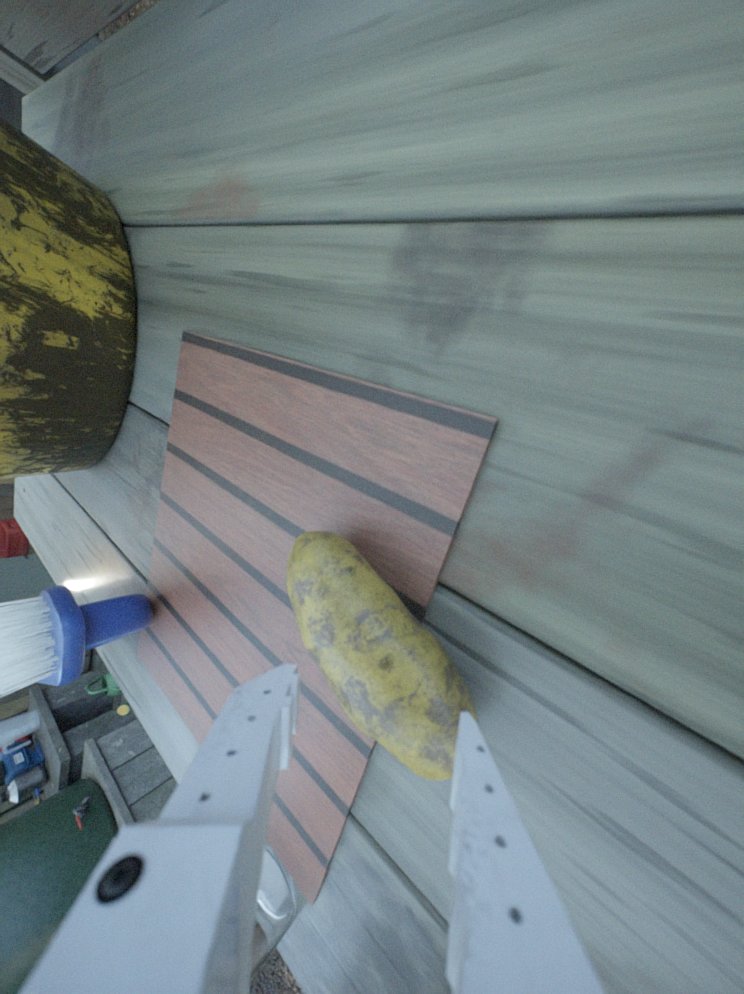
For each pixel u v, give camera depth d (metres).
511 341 0.118
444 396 0.133
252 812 0.062
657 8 0.094
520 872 0.057
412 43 0.133
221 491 0.214
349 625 0.118
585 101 0.104
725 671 0.093
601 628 0.108
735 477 0.090
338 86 0.153
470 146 0.123
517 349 0.117
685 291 0.093
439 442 0.132
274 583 0.190
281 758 0.091
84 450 0.291
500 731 0.127
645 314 0.098
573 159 0.106
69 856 1.682
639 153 0.097
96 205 0.256
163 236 0.243
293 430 0.176
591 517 0.108
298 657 0.182
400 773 0.153
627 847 0.107
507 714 0.125
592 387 0.106
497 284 0.120
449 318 0.130
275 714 0.086
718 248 0.089
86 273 0.237
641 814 0.105
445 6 0.125
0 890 1.522
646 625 0.101
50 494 0.421
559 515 0.113
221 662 0.224
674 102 0.093
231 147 0.196
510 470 0.121
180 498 0.242
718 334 0.090
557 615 0.115
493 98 0.118
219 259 0.208
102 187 0.294
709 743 0.098
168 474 0.250
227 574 0.215
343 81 0.152
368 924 0.168
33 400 0.235
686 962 0.101
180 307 0.235
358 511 0.155
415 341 0.138
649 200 0.097
